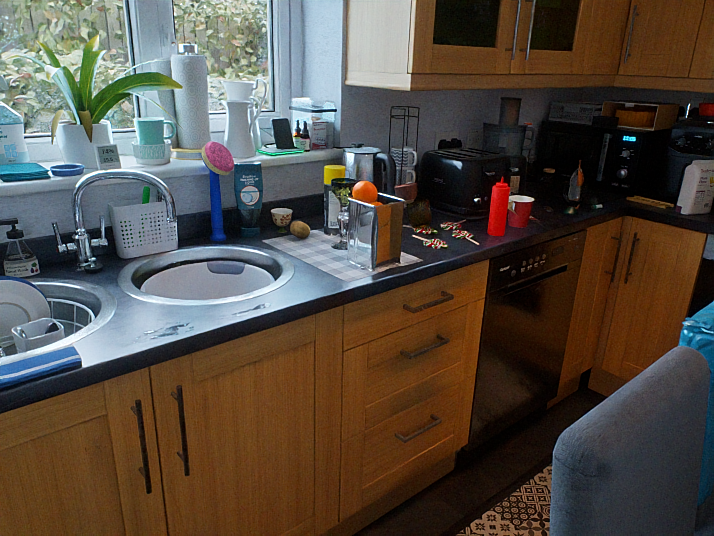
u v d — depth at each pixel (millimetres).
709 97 2567
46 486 1072
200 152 1749
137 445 1169
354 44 1906
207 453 1300
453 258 1657
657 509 859
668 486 876
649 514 838
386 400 1673
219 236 1737
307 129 1954
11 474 1022
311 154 1941
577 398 2641
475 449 2186
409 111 2224
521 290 1985
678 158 2393
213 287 1671
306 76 2110
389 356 1623
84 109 1561
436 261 1625
